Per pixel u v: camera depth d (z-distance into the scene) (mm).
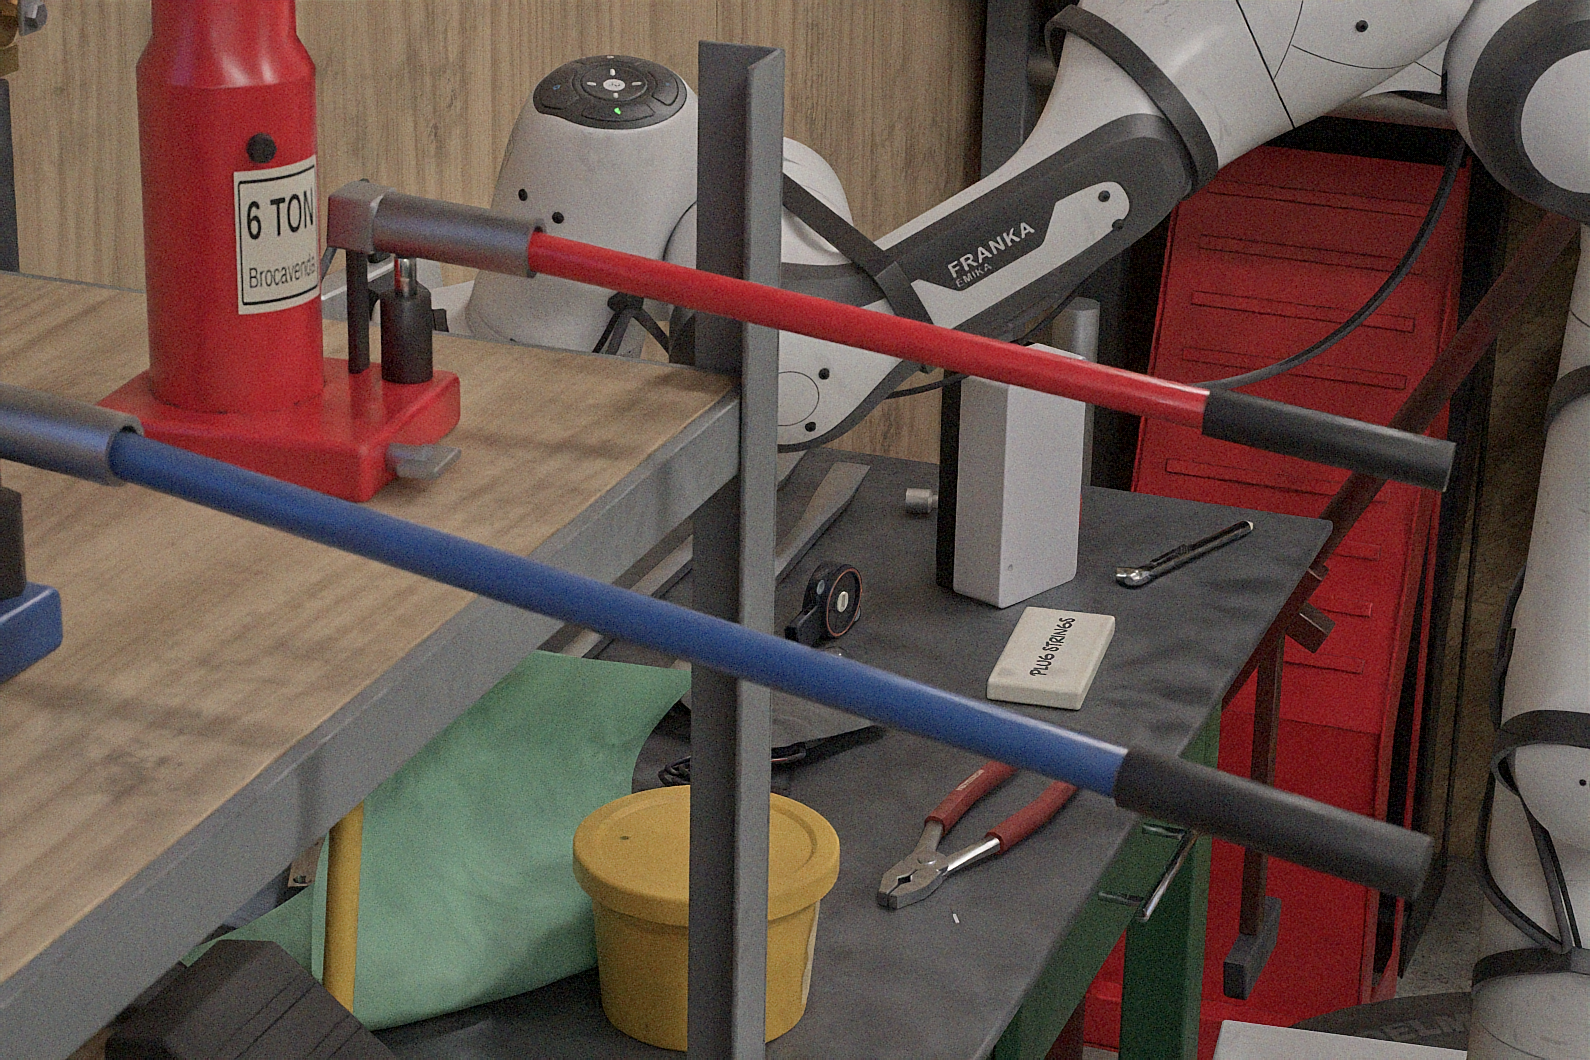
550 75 1701
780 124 1480
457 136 2288
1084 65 1667
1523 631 1776
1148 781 1053
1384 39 1666
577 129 1669
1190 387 1342
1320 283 3467
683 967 1804
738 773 1553
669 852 1833
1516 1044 1868
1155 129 1648
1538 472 3864
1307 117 1697
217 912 1112
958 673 2288
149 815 1110
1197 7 1660
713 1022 1643
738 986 1591
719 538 1557
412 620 1260
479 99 2312
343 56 2122
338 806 1184
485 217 1394
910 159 3188
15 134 1797
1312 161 3472
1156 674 2294
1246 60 1661
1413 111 3168
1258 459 3482
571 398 1486
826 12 2920
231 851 1115
